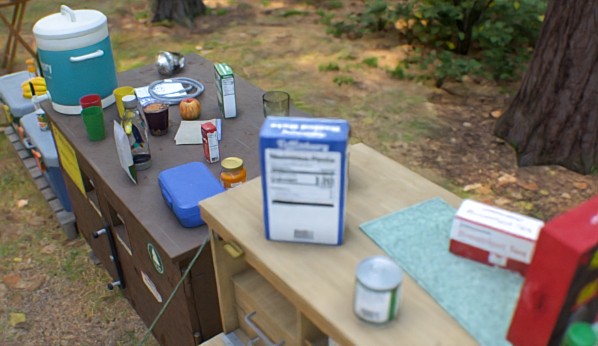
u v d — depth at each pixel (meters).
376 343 0.773
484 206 0.914
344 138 0.850
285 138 0.855
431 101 4.010
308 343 0.971
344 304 0.840
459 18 4.265
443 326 0.797
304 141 0.853
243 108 1.996
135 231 1.606
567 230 0.644
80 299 2.337
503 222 0.875
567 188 3.023
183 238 1.368
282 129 0.877
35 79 3.084
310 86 4.257
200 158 1.699
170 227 1.406
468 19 4.574
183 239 1.364
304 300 0.853
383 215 1.032
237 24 5.661
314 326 0.984
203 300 1.465
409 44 5.049
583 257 0.620
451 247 0.921
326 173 0.879
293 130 0.874
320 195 0.904
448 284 0.865
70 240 2.681
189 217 1.374
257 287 1.183
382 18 5.407
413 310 0.826
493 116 3.759
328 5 6.193
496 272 0.886
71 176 2.168
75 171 2.057
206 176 1.475
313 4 6.248
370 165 1.184
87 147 1.769
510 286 0.857
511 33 4.943
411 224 1.000
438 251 0.934
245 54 4.892
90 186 2.009
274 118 0.910
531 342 0.720
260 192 1.101
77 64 1.872
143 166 1.641
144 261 1.650
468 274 0.884
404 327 0.797
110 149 1.755
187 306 1.442
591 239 0.628
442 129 3.637
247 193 1.099
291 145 0.860
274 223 0.950
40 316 2.245
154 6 5.688
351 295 0.856
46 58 1.863
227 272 1.198
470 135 3.567
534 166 3.230
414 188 1.107
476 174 3.161
